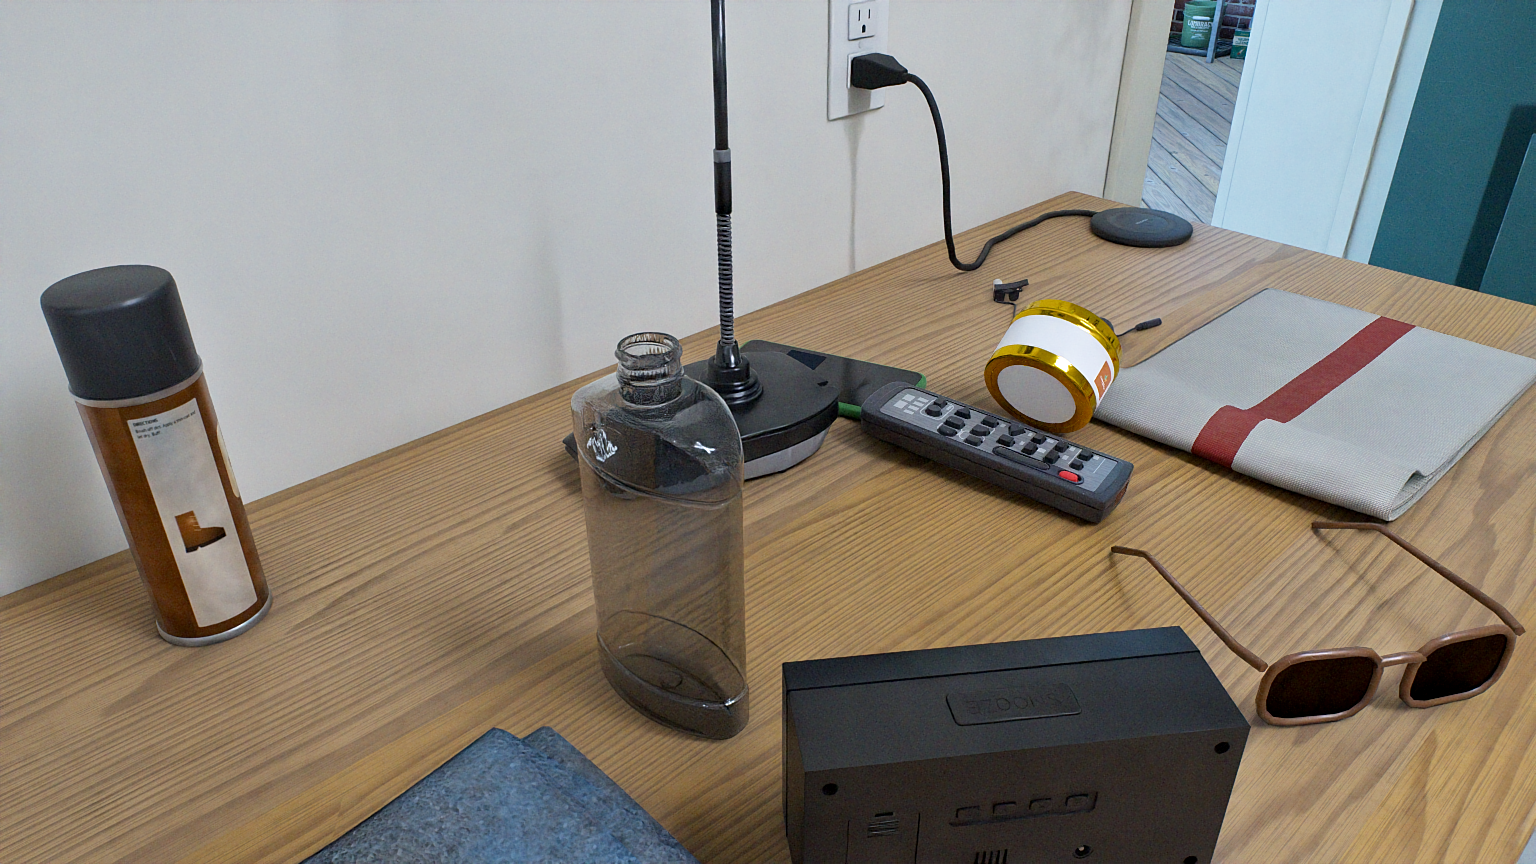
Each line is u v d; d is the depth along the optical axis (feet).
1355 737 1.644
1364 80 6.517
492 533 2.128
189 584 1.785
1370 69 6.473
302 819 1.525
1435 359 2.709
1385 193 6.650
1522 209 6.017
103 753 1.635
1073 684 1.357
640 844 1.408
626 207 2.638
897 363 2.770
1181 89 18.796
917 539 2.100
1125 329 2.940
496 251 2.431
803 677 1.371
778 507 2.200
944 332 2.932
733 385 2.291
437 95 2.204
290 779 1.588
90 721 1.693
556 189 2.481
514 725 1.679
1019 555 2.052
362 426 2.358
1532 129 5.858
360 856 1.395
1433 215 6.354
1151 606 1.918
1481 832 1.490
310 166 2.080
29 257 1.815
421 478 2.307
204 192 1.966
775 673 1.776
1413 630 1.856
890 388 2.419
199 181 1.954
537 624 1.888
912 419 2.312
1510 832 1.489
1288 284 3.209
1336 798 1.543
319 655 1.822
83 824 1.520
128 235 1.906
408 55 2.133
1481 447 2.384
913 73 3.186
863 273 3.312
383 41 2.090
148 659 1.817
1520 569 2.002
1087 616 1.895
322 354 2.235
